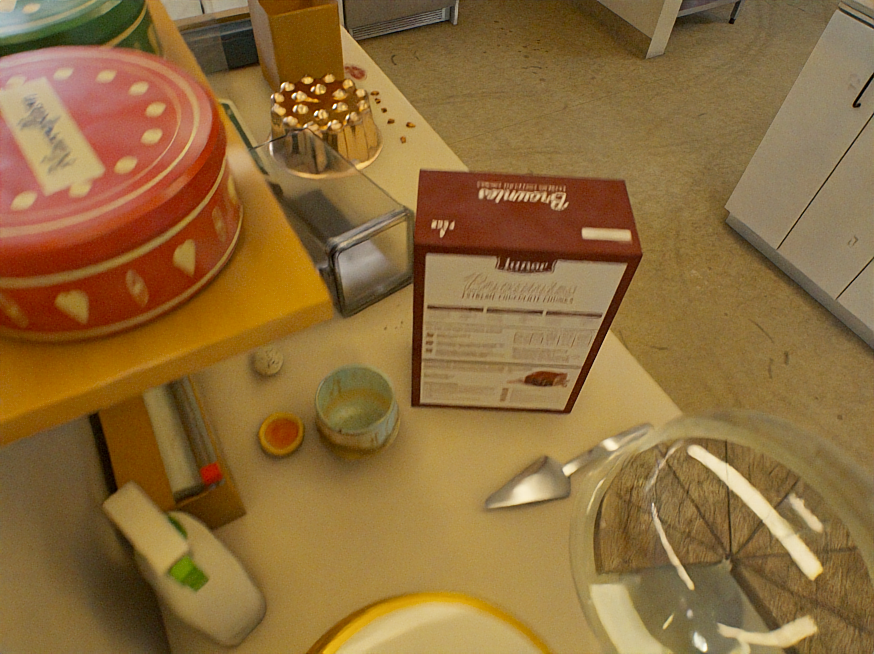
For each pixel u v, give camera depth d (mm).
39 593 358
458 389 692
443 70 2845
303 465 677
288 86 983
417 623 319
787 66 3019
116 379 323
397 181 978
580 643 581
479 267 524
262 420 708
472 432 712
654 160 2506
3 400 311
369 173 986
